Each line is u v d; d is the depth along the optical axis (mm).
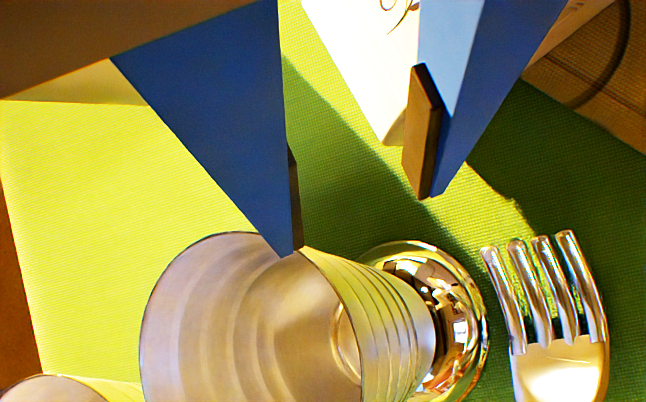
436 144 177
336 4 281
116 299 368
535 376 291
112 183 364
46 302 385
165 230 355
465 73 151
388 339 260
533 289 289
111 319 370
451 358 300
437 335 299
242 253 273
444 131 171
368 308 255
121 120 359
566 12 265
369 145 315
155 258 358
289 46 324
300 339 307
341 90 317
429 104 165
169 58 117
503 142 295
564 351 288
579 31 280
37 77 82
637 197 278
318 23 291
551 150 288
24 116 380
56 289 381
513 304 293
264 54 124
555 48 283
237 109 134
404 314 275
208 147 141
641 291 280
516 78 160
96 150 366
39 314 388
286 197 168
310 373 306
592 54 279
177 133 134
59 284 381
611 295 284
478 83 156
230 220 342
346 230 321
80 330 378
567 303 287
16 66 79
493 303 301
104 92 308
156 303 273
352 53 283
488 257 289
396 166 311
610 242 283
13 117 383
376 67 277
